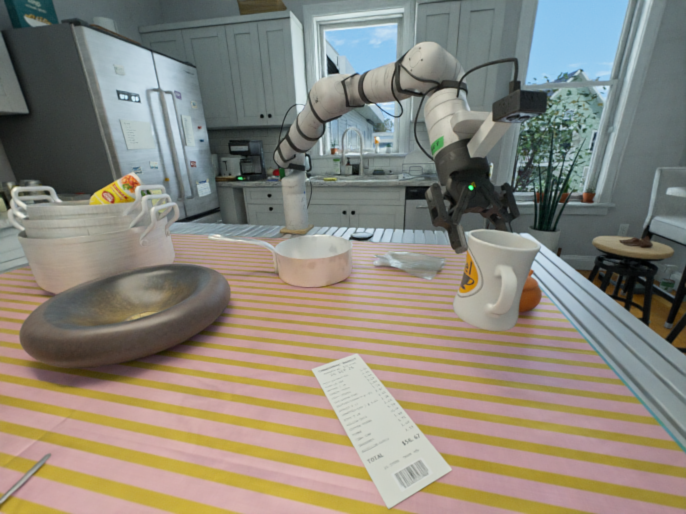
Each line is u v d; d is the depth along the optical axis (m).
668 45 2.237
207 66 2.560
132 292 0.622
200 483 0.302
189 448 0.338
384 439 0.342
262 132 2.977
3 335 0.560
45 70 1.485
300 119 0.858
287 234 1.185
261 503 0.284
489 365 0.454
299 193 1.153
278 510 0.278
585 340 0.506
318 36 2.686
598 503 0.277
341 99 0.727
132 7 2.481
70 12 2.028
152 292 0.634
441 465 0.312
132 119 1.655
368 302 0.648
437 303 0.636
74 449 0.340
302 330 0.553
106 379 0.445
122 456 0.331
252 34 2.409
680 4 2.151
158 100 1.824
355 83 0.718
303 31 2.613
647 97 2.362
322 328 0.558
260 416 0.377
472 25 2.146
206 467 0.317
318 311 0.617
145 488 0.299
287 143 0.993
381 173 2.808
